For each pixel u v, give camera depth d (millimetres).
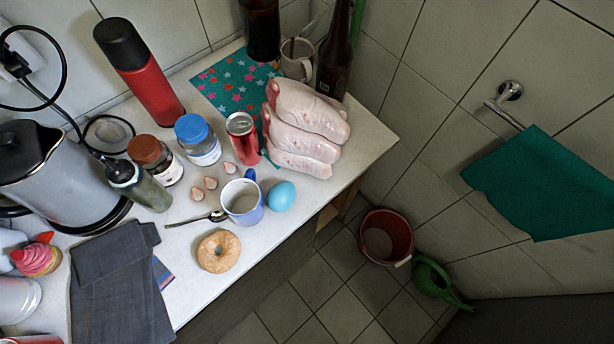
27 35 546
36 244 568
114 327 547
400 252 1368
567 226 645
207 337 936
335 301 1389
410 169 1122
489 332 1035
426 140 954
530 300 1000
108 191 591
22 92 605
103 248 603
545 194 635
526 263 938
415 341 1329
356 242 1510
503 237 948
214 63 837
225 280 594
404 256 1275
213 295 582
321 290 1407
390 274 1448
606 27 467
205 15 760
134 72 568
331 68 640
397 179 1240
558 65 548
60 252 598
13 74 511
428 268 1327
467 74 701
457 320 1304
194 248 619
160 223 639
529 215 703
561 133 617
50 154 470
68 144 506
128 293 573
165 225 635
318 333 1330
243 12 717
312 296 1395
